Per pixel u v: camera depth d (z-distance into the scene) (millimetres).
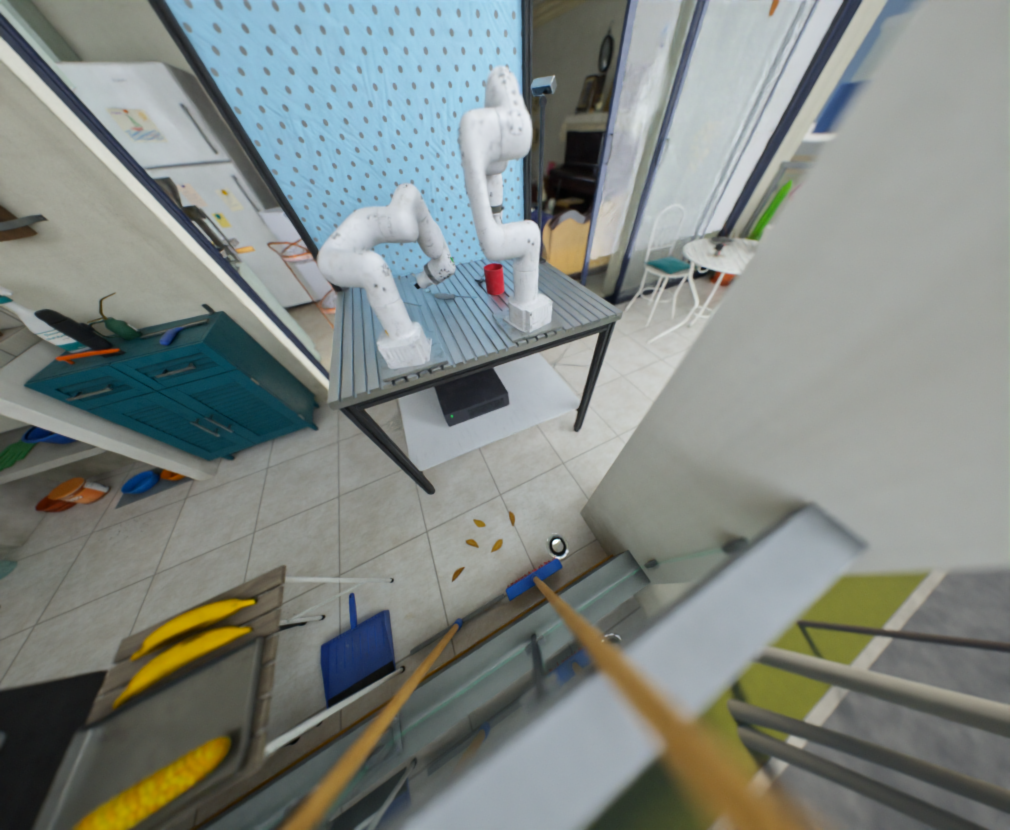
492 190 738
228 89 679
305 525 1242
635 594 792
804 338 268
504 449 1474
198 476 1401
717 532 480
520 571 1071
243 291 1285
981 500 209
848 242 219
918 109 173
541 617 766
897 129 182
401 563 1112
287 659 925
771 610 252
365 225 621
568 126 3501
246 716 425
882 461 251
